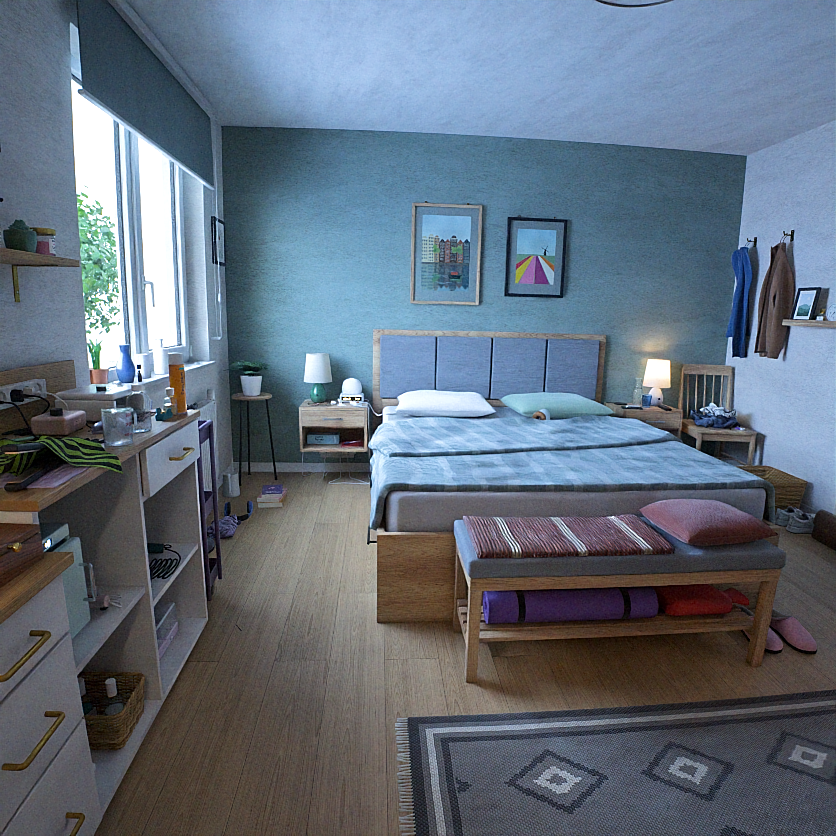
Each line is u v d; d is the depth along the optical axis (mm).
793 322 3489
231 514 3237
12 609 798
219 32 2351
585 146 3824
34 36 1580
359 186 3770
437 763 1447
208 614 2156
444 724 1593
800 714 1621
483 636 1812
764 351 3666
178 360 1747
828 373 3197
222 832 1222
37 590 864
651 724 1595
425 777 1399
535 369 4063
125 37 2088
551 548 1745
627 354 4152
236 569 2548
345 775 1405
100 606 1323
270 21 2262
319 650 1949
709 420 3828
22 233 1440
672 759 1459
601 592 1900
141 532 1446
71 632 1186
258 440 4073
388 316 3963
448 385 4038
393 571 2096
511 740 1533
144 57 2276
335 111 3348
